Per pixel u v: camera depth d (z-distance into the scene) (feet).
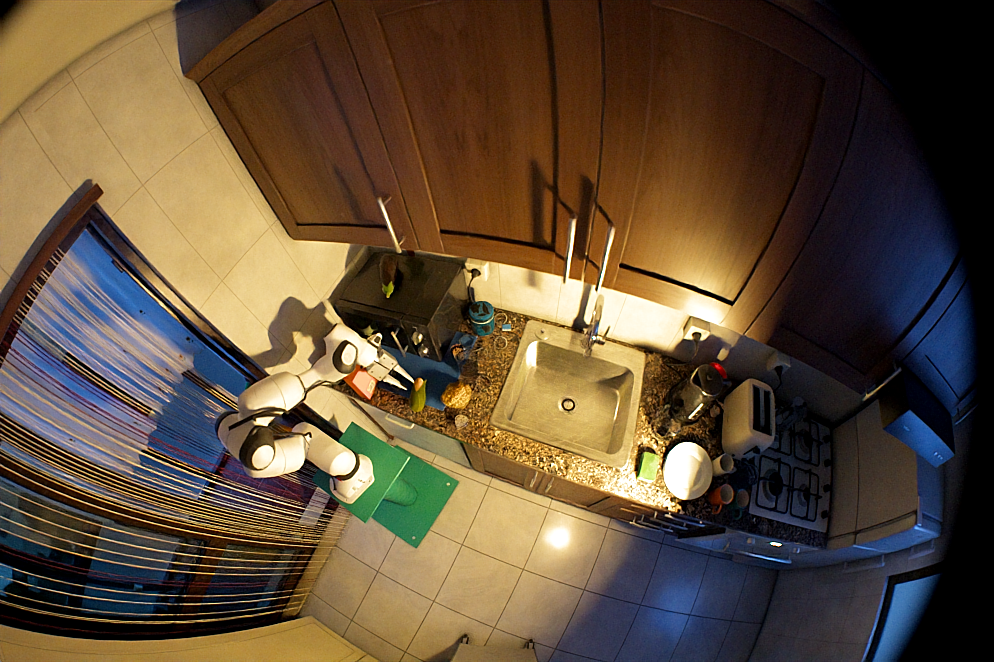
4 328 0.832
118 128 1.218
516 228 2.073
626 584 4.533
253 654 3.020
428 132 1.668
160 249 2.075
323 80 1.490
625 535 5.027
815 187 0.565
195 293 2.556
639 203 1.433
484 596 5.149
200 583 3.454
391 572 5.750
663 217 1.410
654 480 2.886
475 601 5.133
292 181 2.525
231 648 2.859
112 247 1.924
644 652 3.645
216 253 2.623
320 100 1.651
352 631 5.200
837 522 1.455
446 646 4.751
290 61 1.373
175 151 1.798
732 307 1.525
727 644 2.924
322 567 6.040
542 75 1.076
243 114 1.896
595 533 5.229
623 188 1.395
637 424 3.338
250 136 2.125
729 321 1.622
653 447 3.151
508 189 1.821
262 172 2.495
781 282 1.124
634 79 0.846
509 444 3.637
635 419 3.362
